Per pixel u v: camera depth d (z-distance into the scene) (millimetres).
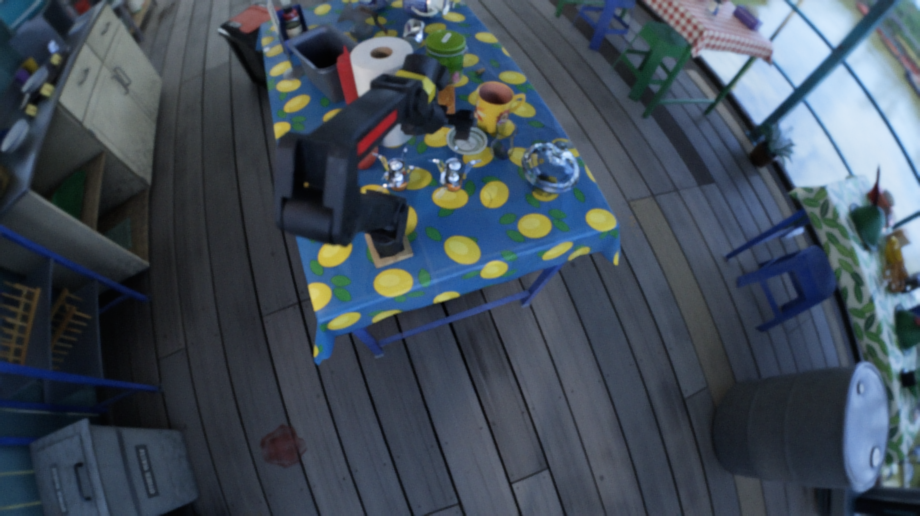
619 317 1485
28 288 782
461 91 829
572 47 1848
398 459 1362
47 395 1000
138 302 1469
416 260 731
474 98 824
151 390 1334
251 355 1429
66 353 1041
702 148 1711
